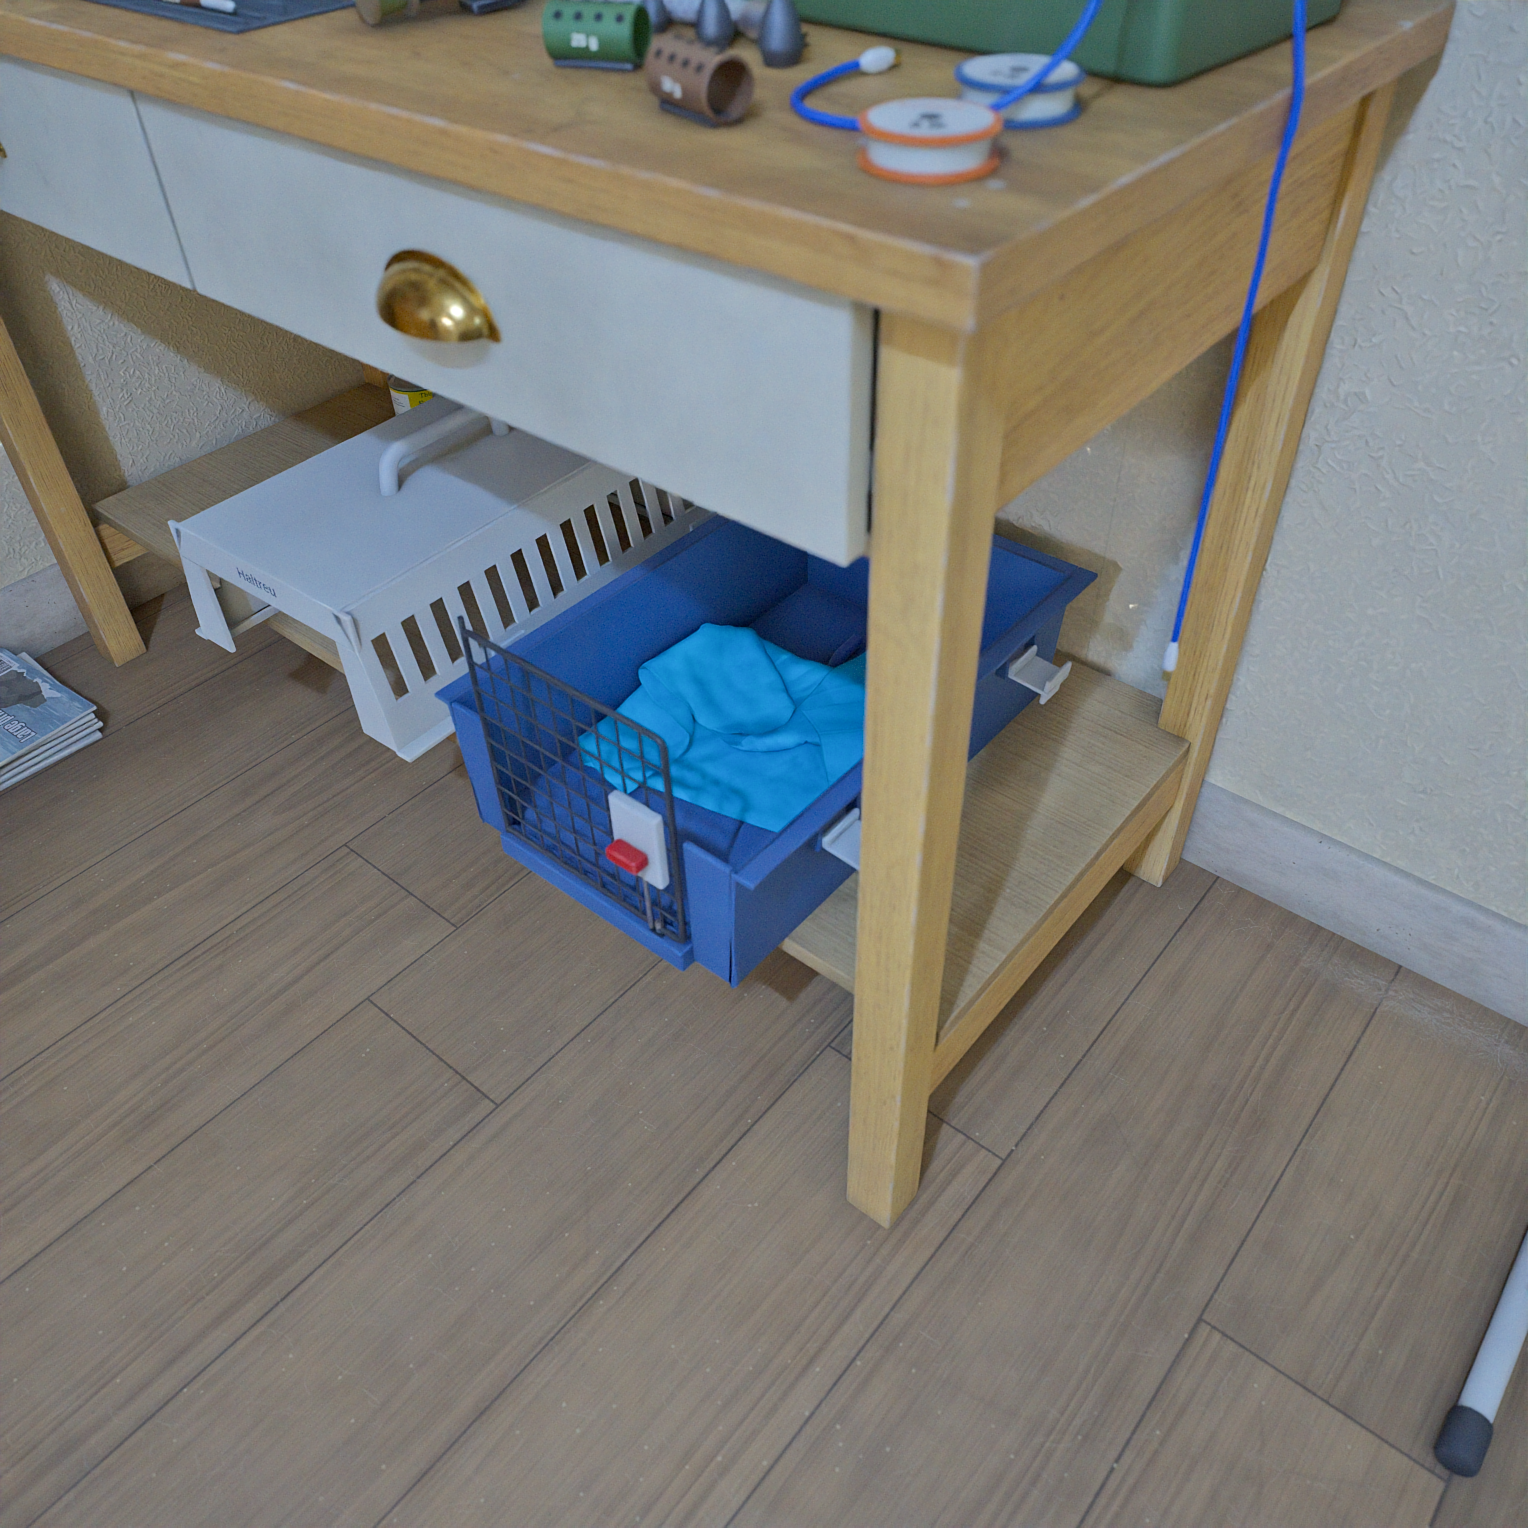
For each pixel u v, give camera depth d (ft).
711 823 3.556
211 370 5.481
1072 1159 3.516
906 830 2.372
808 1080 3.725
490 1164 3.540
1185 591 2.705
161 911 4.267
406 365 2.524
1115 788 3.686
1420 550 3.292
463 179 2.048
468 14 2.582
